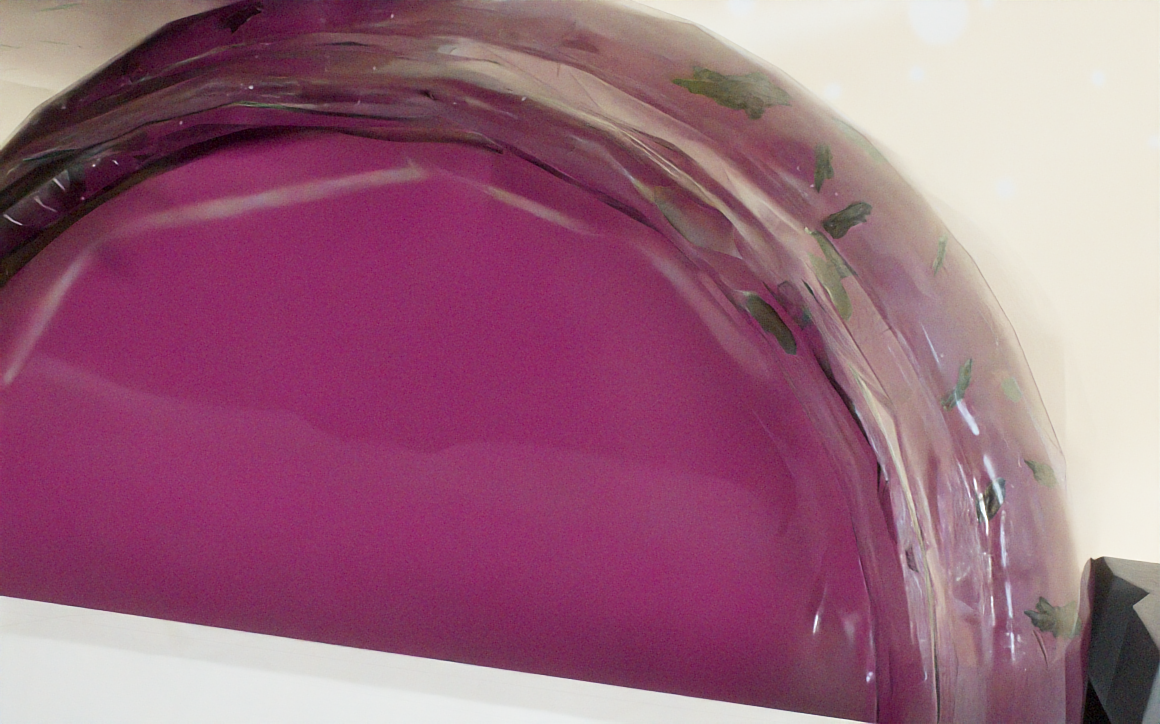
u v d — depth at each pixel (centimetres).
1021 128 21.7
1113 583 13.6
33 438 12.2
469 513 11.7
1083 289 21.6
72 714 8.0
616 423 11.5
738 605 11.4
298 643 9.0
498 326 11.6
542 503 11.6
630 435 11.5
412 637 11.8
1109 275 21.5
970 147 21.8
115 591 12.1
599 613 11.5
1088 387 21.6
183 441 12.0
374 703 8.4
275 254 11.9
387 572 11.8
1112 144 21.5
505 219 11.6
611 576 11.5
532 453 11.6
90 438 12.1
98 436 12.1
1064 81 21.6
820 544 11.3
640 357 11.4
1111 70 21.5
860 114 22.0
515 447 11.6
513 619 11.6
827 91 22.0
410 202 11.7
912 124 21.9
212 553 12.0
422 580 11.7
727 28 22.3
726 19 22.3
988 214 21.8
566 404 11.5
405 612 11.8
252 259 11.9
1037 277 21.7
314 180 11.8
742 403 11.3
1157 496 21.5
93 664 8.3
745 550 11.4
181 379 12.0
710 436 11.4
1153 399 21.5
